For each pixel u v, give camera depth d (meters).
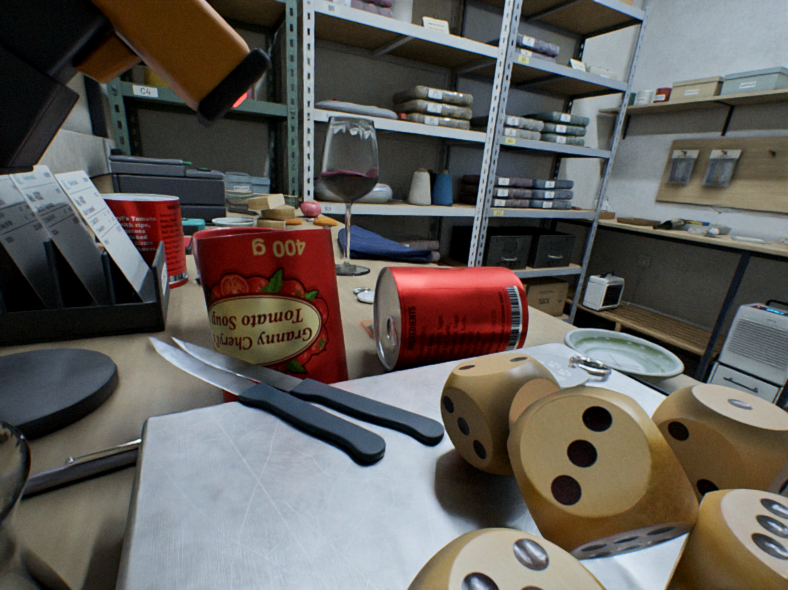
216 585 0.109
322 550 0.121
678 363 0.332
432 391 0.214
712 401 0.147
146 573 0.110
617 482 0.095
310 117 1.574
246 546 0.120
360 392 0.208
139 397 0.268
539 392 0.142
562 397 0.114
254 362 0.229
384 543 0.125
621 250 3.001
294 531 0.126
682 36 2.516
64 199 0.385
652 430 0.100
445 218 2.567
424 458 0.163
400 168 2.306
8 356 0.280
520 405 0.138
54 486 0.191
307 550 0.121
